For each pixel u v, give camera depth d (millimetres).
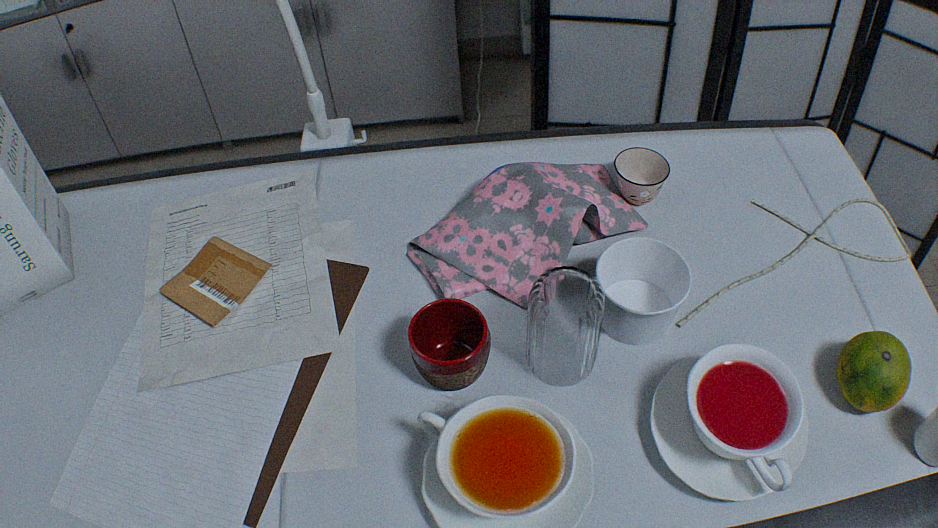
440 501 503
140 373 610
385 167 790
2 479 531
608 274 627
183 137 2147
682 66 1344
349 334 632
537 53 1365
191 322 649
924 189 1472
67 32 1736
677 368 562
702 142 788
